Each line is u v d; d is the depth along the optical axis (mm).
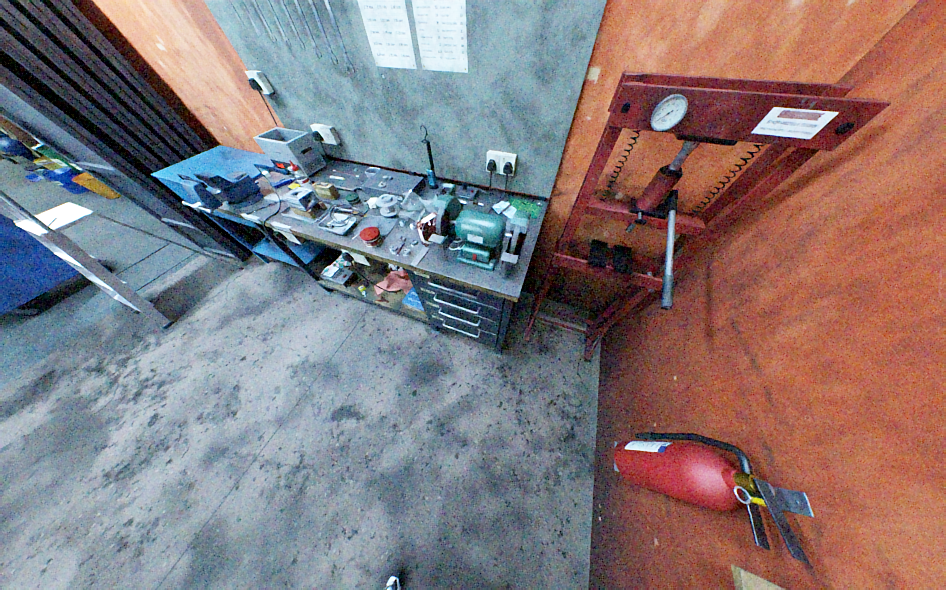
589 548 1044
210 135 1768
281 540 1074
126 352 1645
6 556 1057
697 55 650
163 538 1084
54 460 1271
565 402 1407
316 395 1453
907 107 459
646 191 764
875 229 452
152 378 1532
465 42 777
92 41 1235
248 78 1243
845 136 489
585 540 1059
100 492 1187
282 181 1273
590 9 630
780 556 447
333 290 1951
